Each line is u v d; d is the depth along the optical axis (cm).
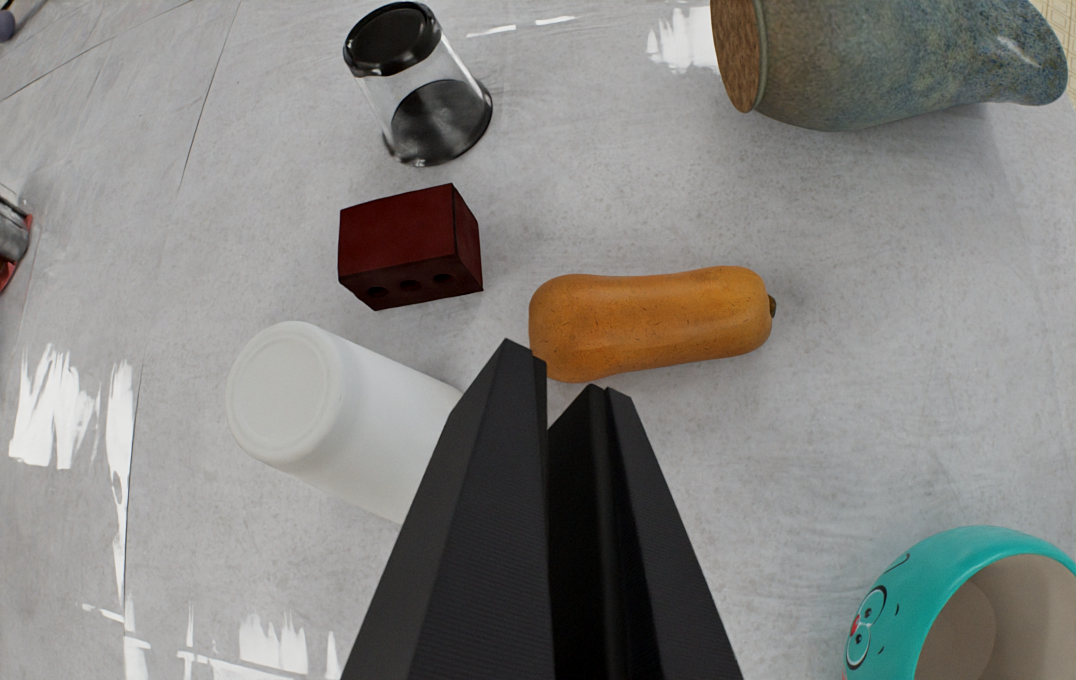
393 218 38.4
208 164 51.8
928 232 35.7
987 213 35.0
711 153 40.9
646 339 33.2
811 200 38.3
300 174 48.5
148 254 50.2
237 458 41.6
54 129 63.2
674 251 39.3
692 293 33.1
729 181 40.0
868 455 32.6
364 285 39.0
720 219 39.3
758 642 30.8
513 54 47.5
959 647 26.9
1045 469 29.2
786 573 31.7
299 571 38.0
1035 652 21.8
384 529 37.7
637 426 6.3
